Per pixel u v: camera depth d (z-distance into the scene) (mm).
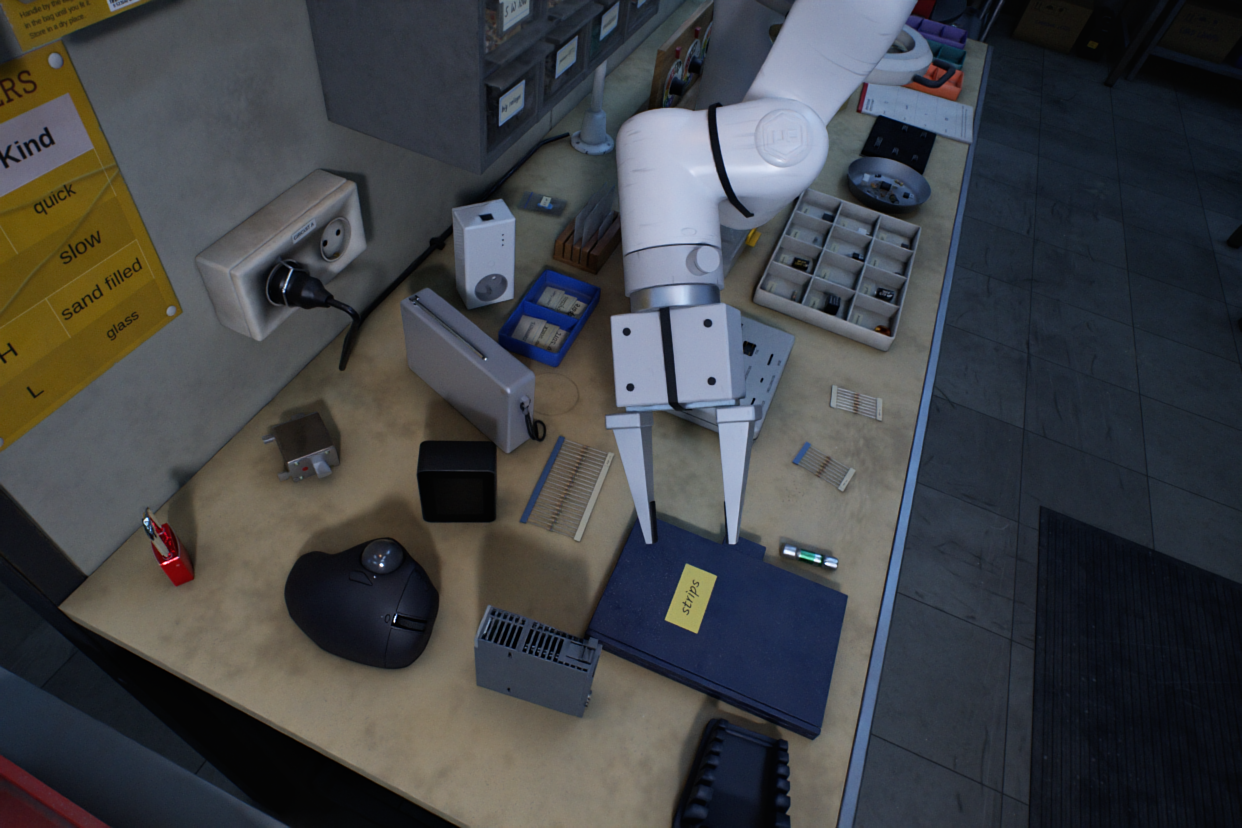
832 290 961
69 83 444
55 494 550
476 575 653
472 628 621
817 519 738
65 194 468
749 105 522
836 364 889
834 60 592
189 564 612
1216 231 2812
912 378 890
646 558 667
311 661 586
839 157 1212
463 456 630
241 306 607
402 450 729
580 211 972
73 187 471
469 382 711
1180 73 3833
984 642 1557
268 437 698
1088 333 2296
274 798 1146
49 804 486
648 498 564
